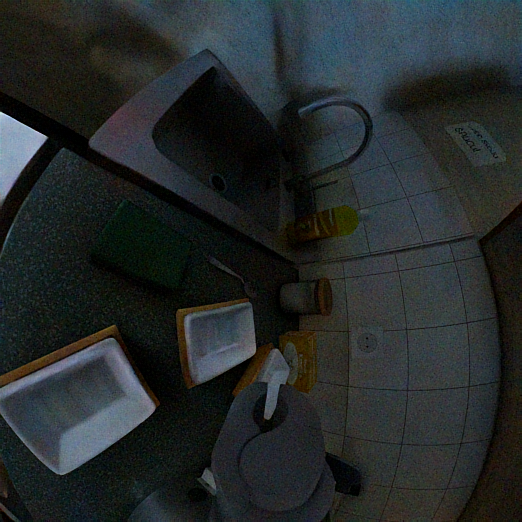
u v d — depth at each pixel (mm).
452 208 293
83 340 85
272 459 52
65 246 104
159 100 204
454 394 177
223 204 304
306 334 369
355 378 329
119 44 245
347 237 468
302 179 543
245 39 318
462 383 175
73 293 105
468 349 195
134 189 171
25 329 61
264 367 253
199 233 248
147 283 166
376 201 439
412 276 328
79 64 240
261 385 135
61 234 101
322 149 637
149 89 187
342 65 368
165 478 98
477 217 250
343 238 475
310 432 71
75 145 559
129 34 228
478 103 236
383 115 489
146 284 170
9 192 62
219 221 295
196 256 237
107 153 142
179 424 148
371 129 337
